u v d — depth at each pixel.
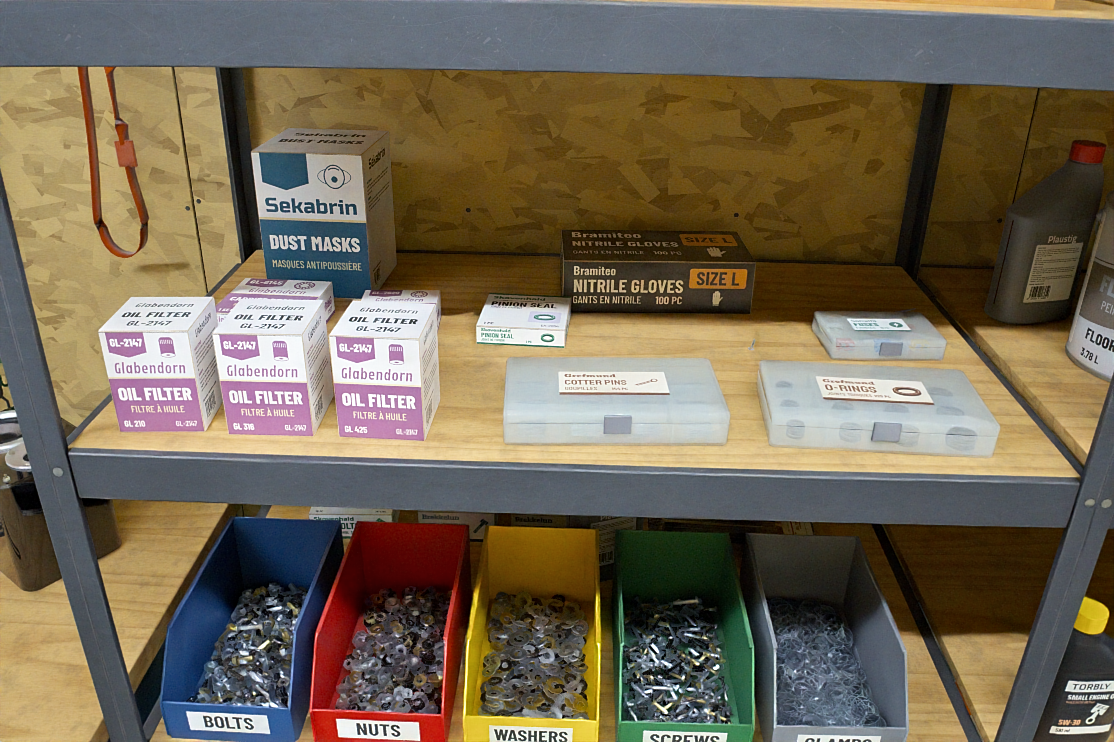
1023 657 0.975
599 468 0.853
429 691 1.106
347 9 0.678
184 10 0.681
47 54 0.697
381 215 1.231
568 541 1.241
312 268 1.196
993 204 1.354
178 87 1.312
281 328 0.859
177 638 1.073
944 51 0.678
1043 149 1.315
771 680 1.042
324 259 1.190
